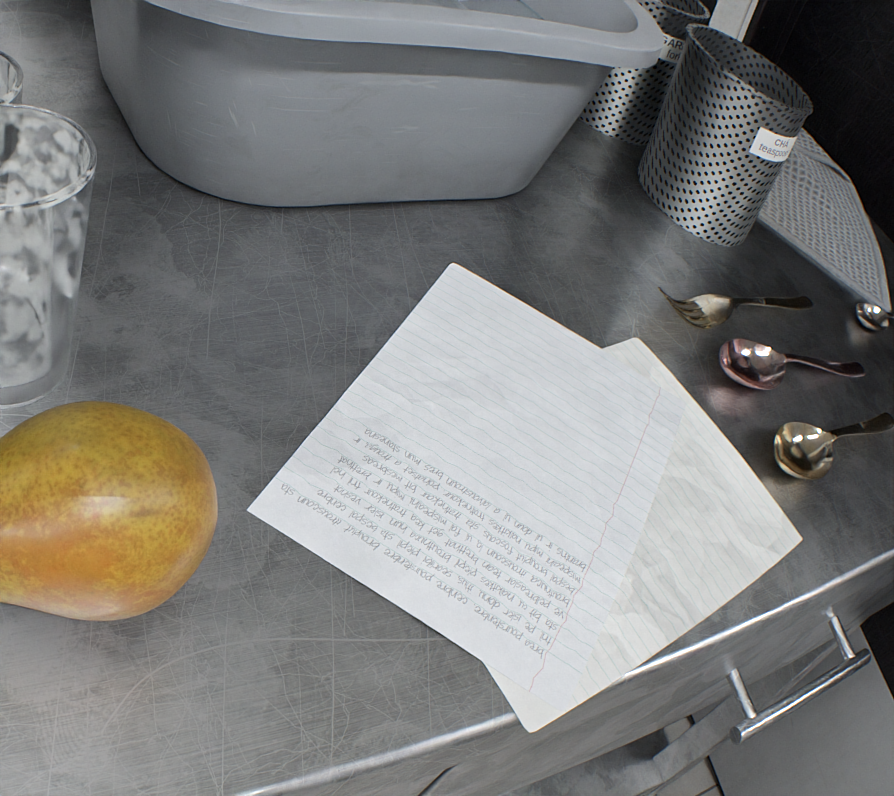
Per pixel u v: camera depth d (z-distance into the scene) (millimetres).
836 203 622
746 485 405
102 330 433
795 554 386
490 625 353
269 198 488
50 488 294
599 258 505
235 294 454
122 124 537
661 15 503
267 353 432
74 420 305
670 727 1266
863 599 509
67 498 292
